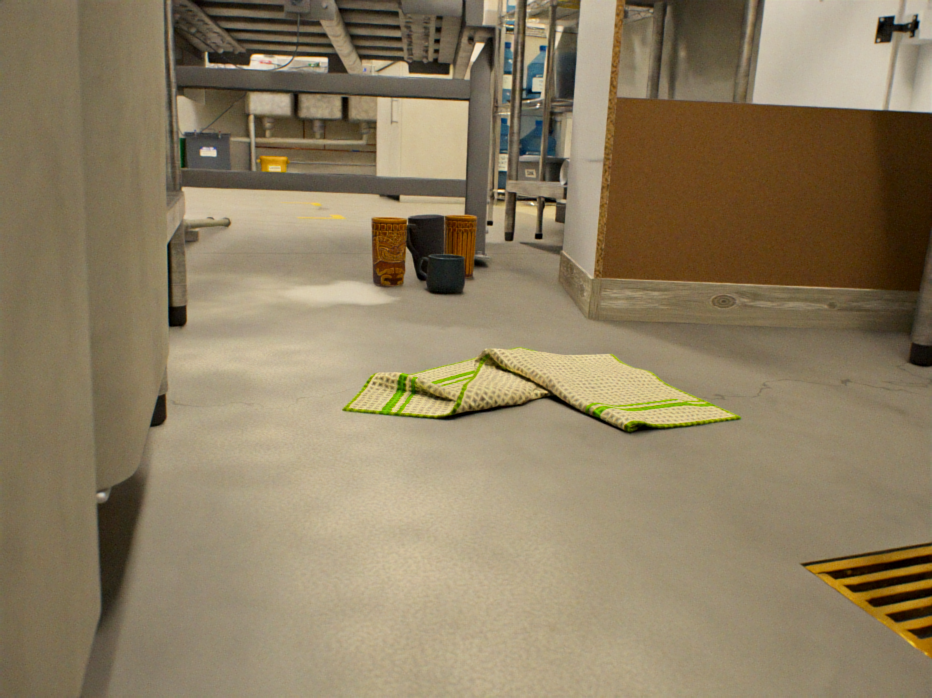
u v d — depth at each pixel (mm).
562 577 523
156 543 544
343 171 7451
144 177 465
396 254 1656
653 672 428
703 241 1381
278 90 2011
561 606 488
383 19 2129
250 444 736
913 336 1162
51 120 213
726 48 2441
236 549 541
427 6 1881
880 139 1336
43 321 203
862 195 1361
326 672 416
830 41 1782
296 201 4492
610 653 443
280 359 1043
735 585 521
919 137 1335
